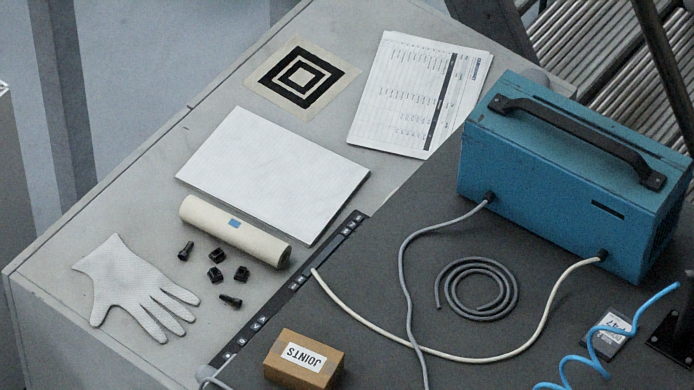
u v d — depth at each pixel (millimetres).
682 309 2649
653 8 3370
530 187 2750
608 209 2678
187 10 5622
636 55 4278
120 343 3068
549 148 2695
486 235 2833
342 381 2665
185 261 3173
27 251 3185
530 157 2700
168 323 3083
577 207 2716
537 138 2706
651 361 2694
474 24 3778
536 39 3988
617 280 2784
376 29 3520
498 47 3495
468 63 3460
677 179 2662
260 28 5580
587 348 2703
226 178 3272
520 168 2733
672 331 2720
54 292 3128
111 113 5361
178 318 3099
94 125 5332
